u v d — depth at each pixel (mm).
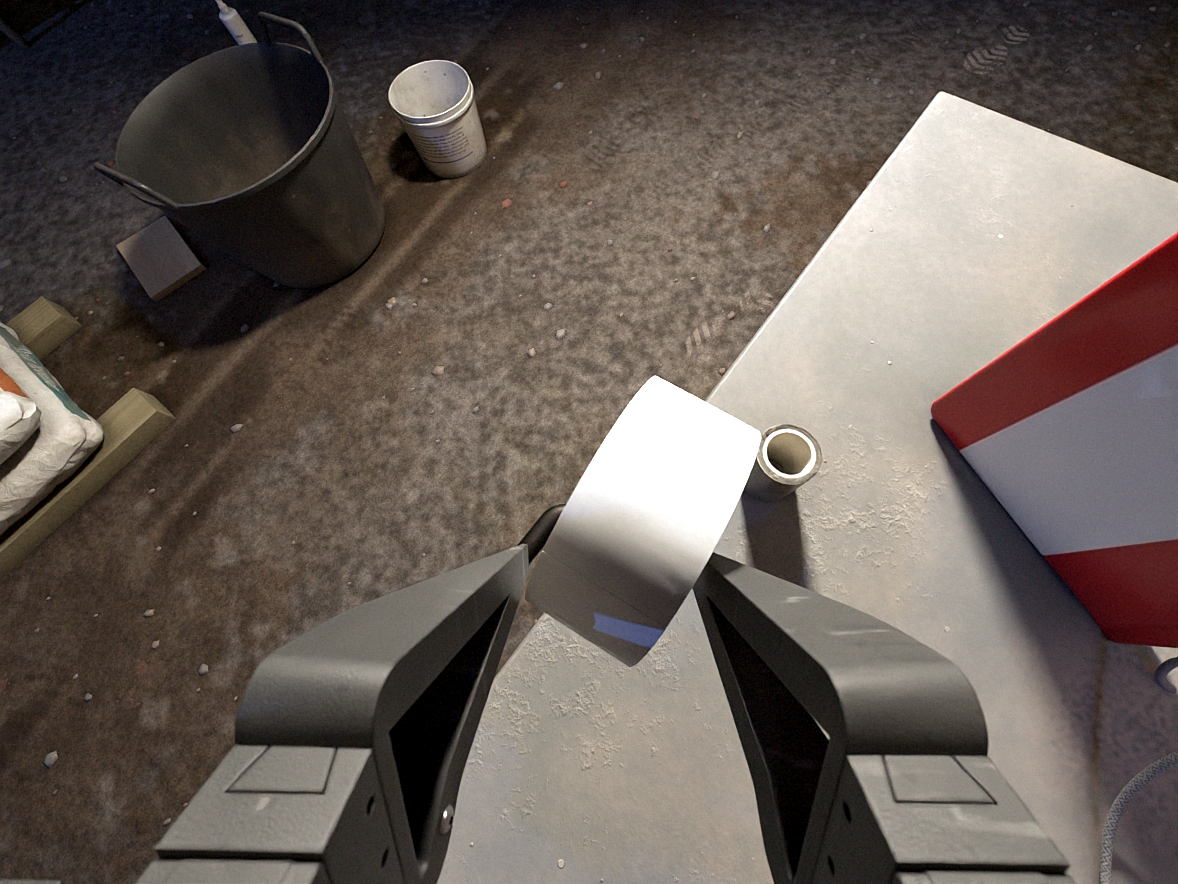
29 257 1315
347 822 58
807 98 1328
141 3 1689
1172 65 1282
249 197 908
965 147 396
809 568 294
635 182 1266
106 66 1581
